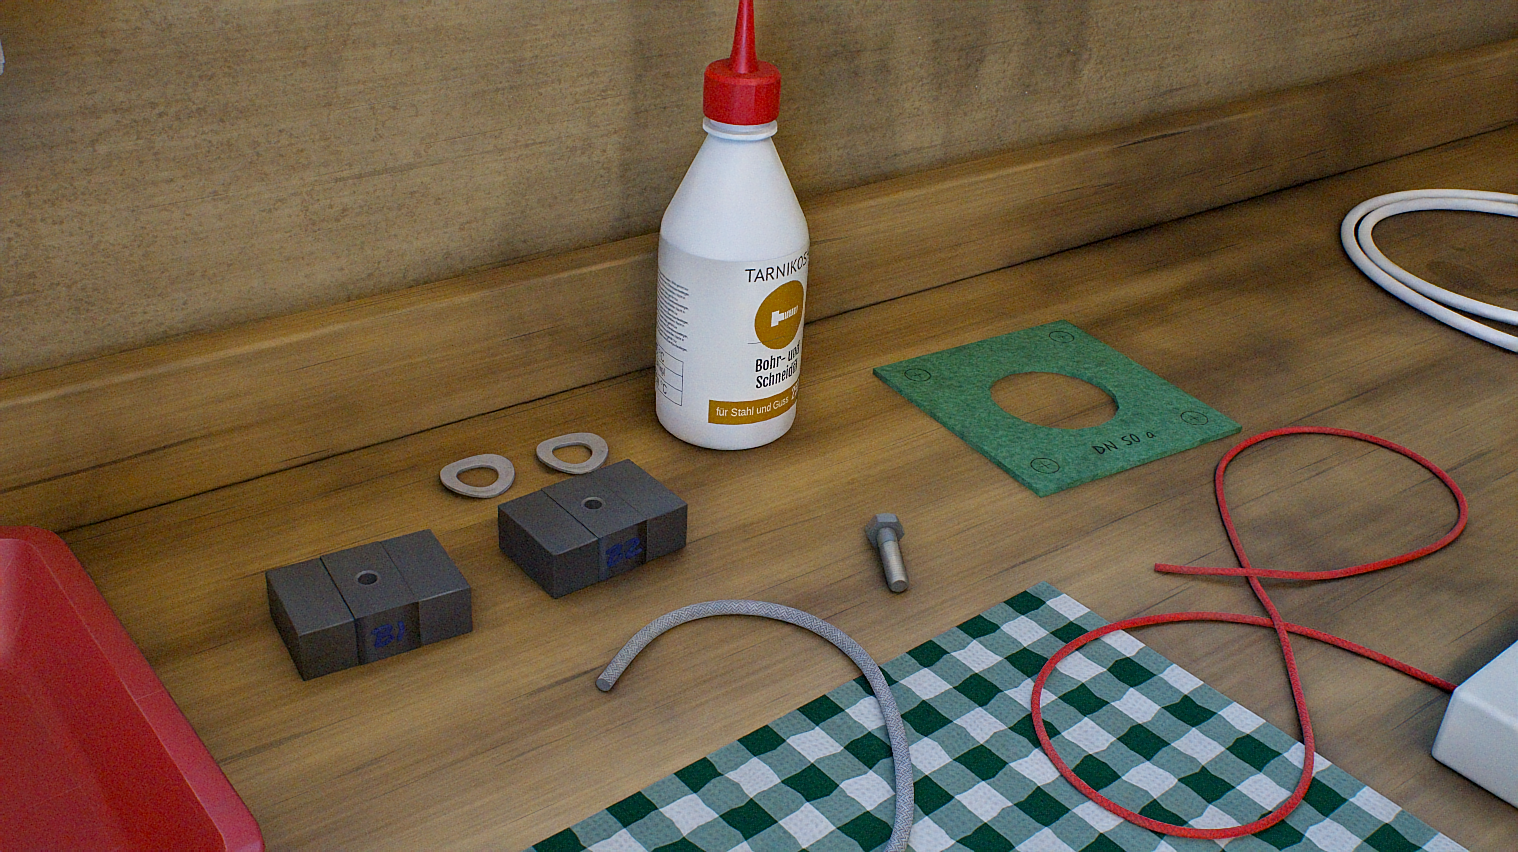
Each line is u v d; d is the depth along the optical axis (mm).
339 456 621
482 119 625
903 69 753
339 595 509
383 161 607
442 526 582
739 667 518
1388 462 663
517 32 617
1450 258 869
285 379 590
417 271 639
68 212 543
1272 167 931
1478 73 1028
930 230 772
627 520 557
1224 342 758
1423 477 653
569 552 539
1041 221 821
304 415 602
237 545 564
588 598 547
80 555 553
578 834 446
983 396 689
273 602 516
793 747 484
